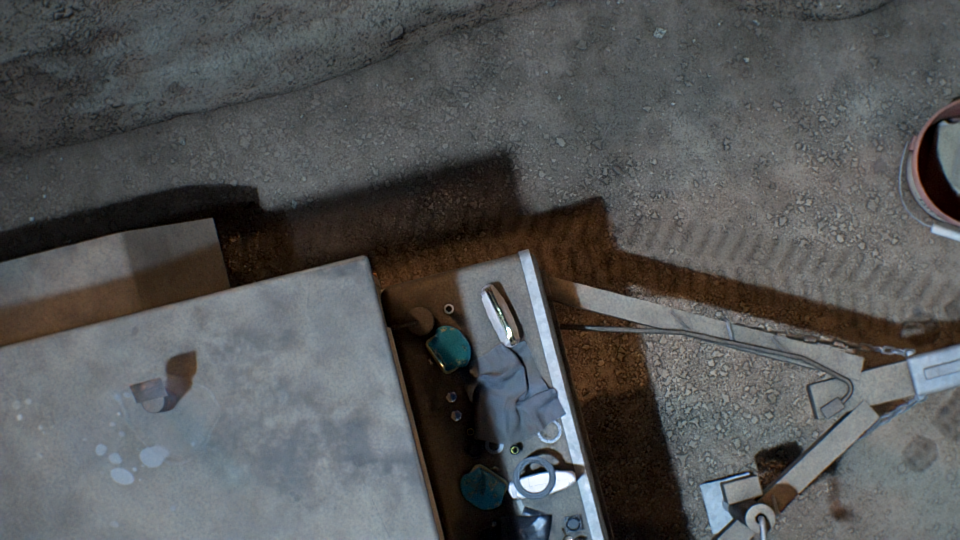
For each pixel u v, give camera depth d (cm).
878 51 685.0
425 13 675.8
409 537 538.8
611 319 682.5
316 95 684.6
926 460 681.1
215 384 539.9
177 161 684.1
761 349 631.3
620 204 683.5
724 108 684.5
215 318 540.4
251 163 684.0
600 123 684.3
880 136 684.1
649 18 685.4
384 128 684.3
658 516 680.7
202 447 539.5
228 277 683.0
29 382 540.0
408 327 599.3
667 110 684.5
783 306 682.6
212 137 684.3
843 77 684.7
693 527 680.5
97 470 539.3
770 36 685.1
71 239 683.4
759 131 684.2
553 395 600.1
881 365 639.2
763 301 682.7
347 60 679.8
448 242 683.2
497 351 600.8
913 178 660.8
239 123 684.4
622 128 684.2
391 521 538.9
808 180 683.7
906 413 681.5
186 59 667.7
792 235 683.3
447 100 684.6
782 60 684.9
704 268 683.0
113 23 653.8
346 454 539.4
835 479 680.9
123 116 678.7
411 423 569.8
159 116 681.4
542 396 599.9
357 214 683.5
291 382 539.9
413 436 540.5
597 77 684.8
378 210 683.5
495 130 684.3
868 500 680.7
